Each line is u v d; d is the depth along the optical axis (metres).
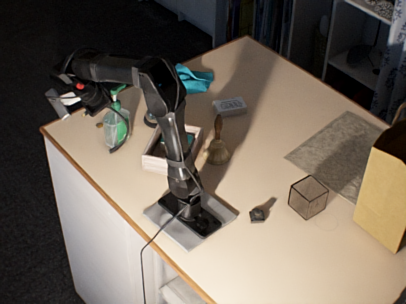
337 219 1.723
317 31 3.415
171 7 4.356
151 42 4.059
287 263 1.605
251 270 1.587
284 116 2.063
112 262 2.002
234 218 1.713
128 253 1.849
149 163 1.832
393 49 2.719
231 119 2.046
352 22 3.210
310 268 1.593
